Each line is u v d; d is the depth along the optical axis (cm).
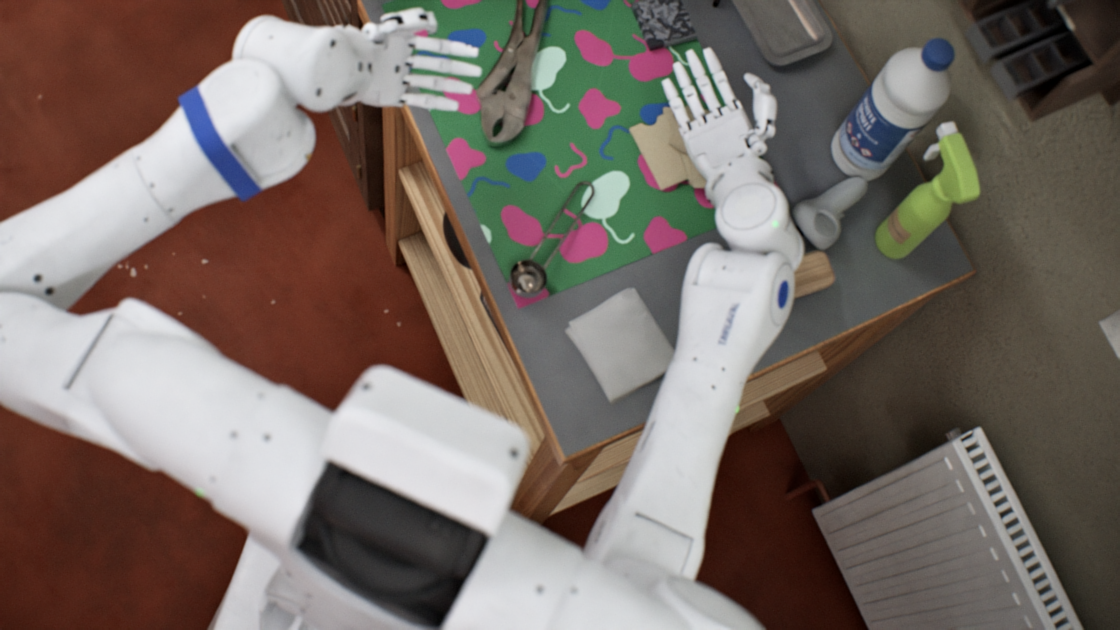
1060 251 131.9
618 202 147.3
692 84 154.4
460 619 80.3
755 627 85.8
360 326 232.0
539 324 140.7
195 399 83.9
